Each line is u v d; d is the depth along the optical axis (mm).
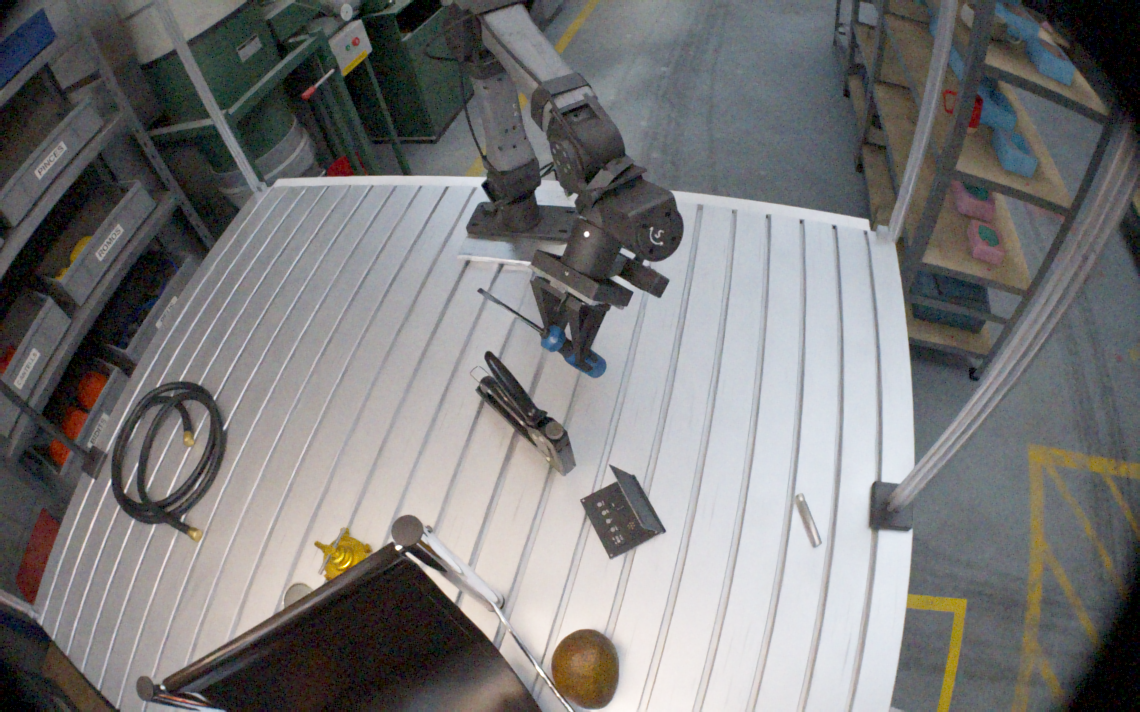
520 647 576
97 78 1105
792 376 746
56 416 1387
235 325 992
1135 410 1265
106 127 1151
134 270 1656
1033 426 1387
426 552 428
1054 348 1516
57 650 1203
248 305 1019
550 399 789
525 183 863
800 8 3246
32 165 960
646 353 807
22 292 1198
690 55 2905
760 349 793
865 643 527
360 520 726
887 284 805
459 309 908
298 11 1644
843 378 730
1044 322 294
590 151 536
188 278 1629
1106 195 201
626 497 622
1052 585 1082
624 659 578
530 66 566
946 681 1051
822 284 825
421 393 828
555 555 664
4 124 1026
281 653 430
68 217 1398
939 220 1360
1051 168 1000
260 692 433
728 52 2890
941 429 1475
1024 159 960
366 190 1144
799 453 682
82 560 733
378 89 2171
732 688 535
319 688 462
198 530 728
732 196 2173
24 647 1204
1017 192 977
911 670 1105
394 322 915
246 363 923
